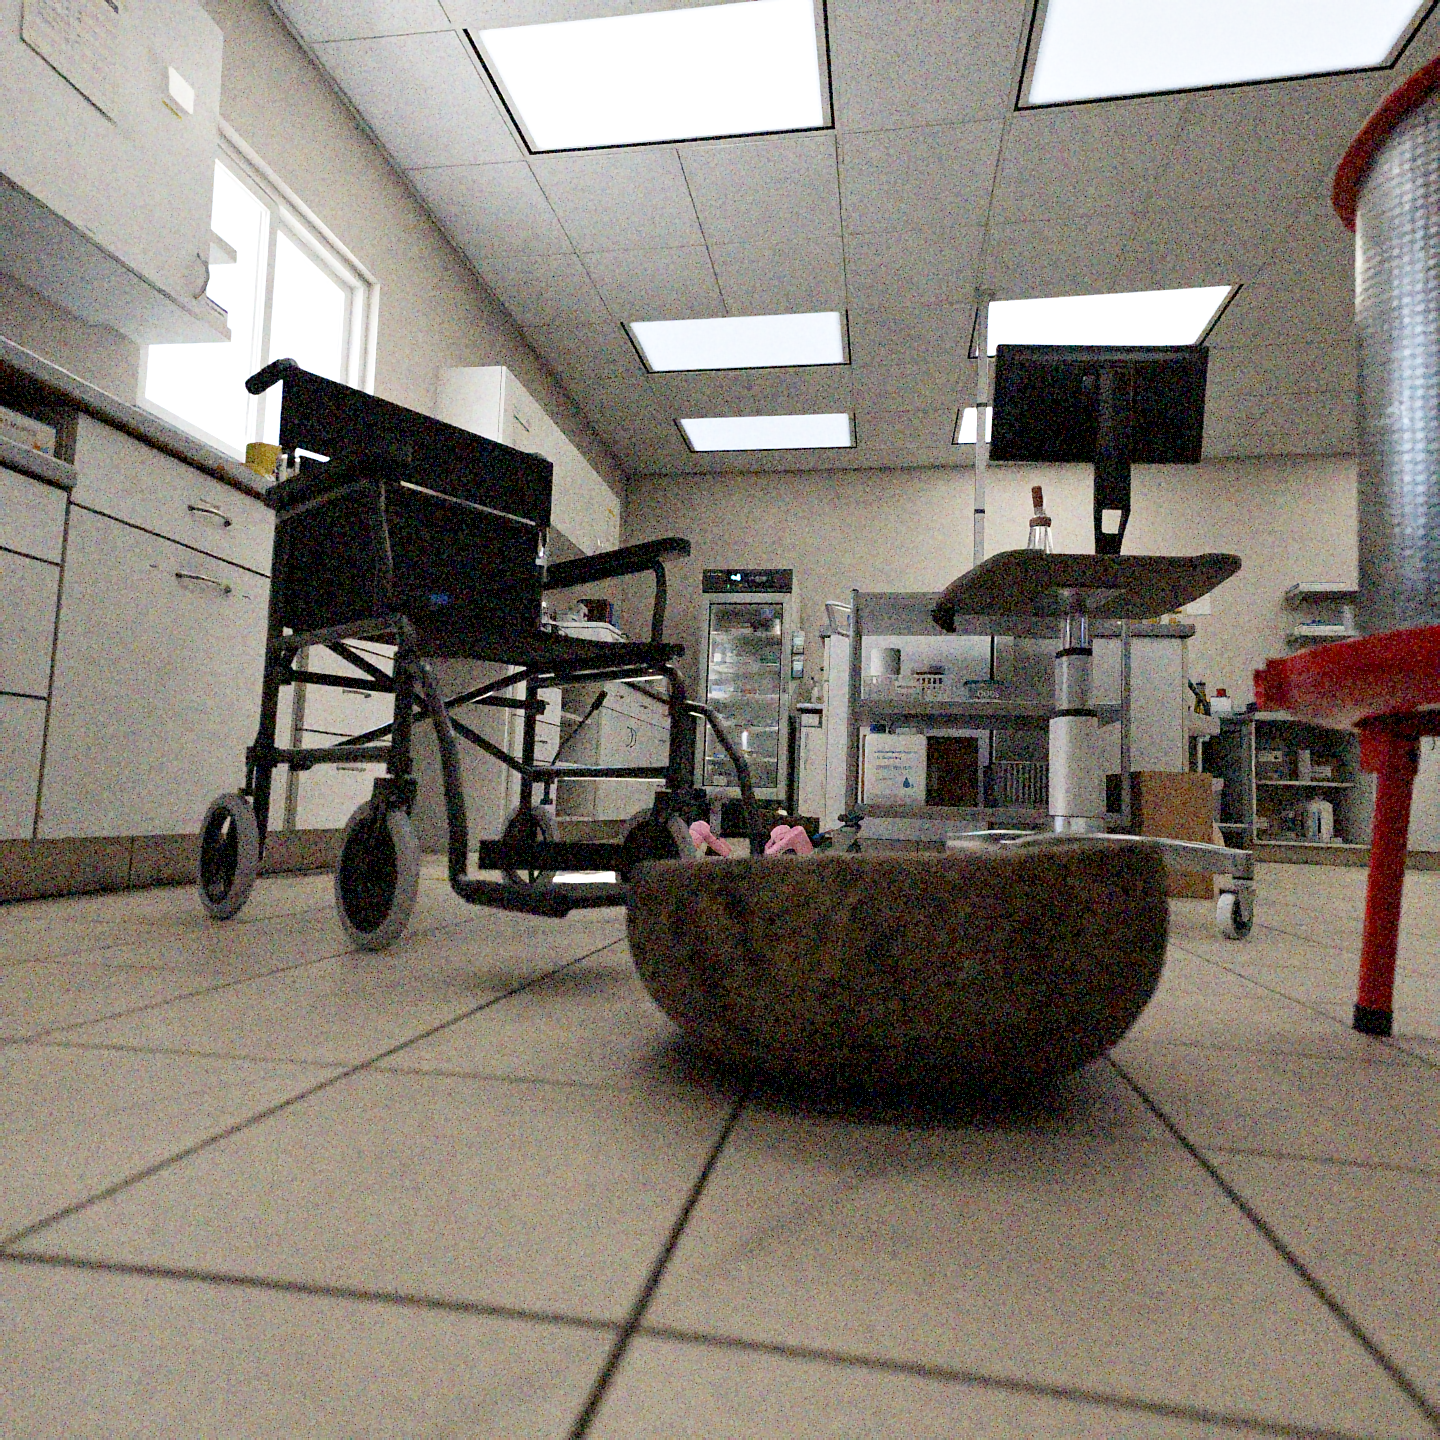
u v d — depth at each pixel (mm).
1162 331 4852
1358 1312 424
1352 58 3150
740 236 4143
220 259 2499
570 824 4551
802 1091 703
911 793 2783
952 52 3132
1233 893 1756
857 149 3587
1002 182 3745
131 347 2534
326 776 2389
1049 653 3313
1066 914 594
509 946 1328
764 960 610
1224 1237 490
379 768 2634
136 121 2142
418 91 3395
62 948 1210
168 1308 389
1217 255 4186
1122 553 6505
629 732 5169
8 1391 337
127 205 2117
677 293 4616
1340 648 756
